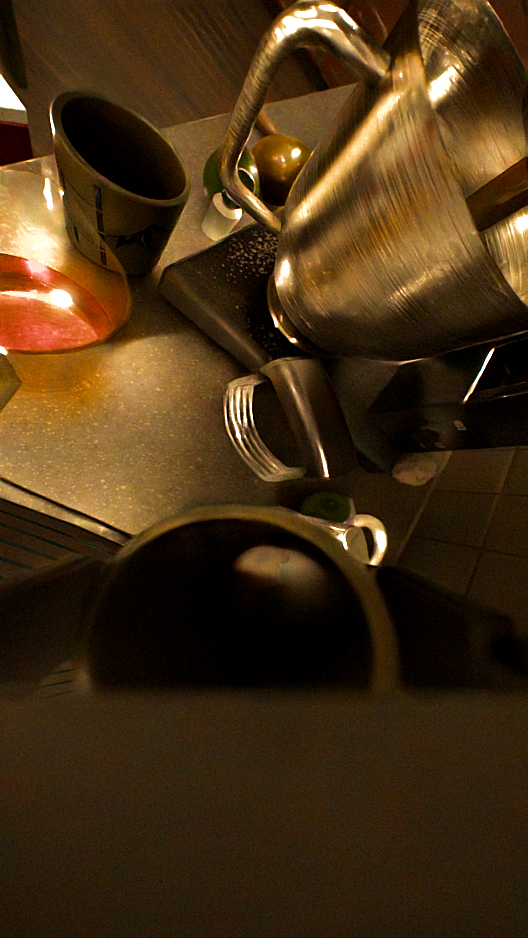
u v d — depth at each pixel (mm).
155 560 90
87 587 77
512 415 250
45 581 60
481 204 162
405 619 70
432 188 125
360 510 397
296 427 200
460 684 52
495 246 260
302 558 143
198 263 242
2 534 183
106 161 197
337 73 1627
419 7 136
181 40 1293
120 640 78
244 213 298
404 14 121
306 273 193
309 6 109
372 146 134
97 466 234
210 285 247
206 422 286
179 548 97
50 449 218
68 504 222
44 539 198
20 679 55
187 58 1303
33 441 213
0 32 947
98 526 232
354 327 207
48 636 63
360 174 142
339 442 203
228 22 1436
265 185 307
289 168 290
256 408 318
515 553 341
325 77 1654
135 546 78
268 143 285
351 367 337
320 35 114
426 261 148
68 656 71
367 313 192
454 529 411
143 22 1205
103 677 69
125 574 80
